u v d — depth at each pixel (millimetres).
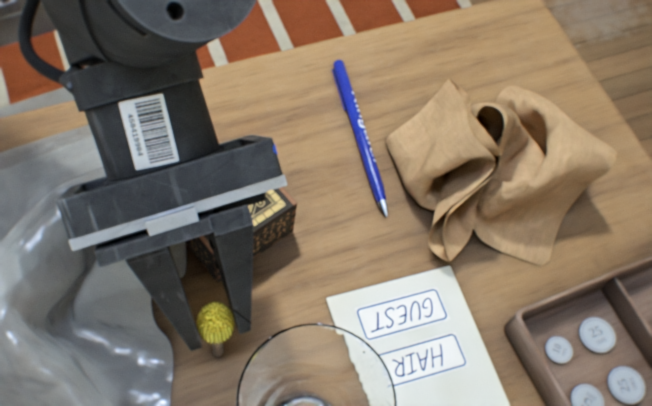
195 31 259
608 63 1680
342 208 516
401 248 505
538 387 462
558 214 517
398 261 501
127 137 325
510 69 591
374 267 497
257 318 471
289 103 554
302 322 473
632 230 531
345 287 488
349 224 510
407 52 589
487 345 478
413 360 466
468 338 477
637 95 1643
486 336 481
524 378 470
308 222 508
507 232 516
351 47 586
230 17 265
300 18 1646
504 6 624
